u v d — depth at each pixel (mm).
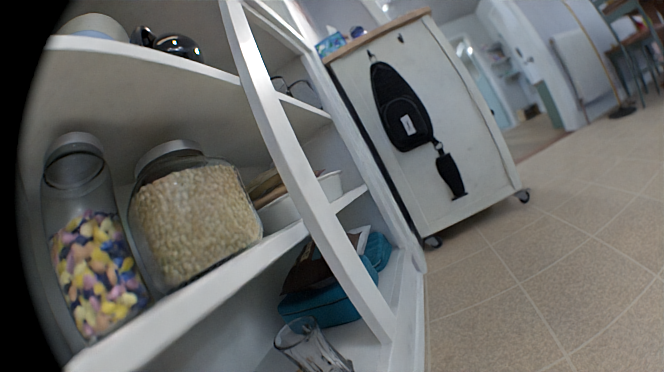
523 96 3385
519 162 1252
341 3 1277
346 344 309
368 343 291
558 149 1022
